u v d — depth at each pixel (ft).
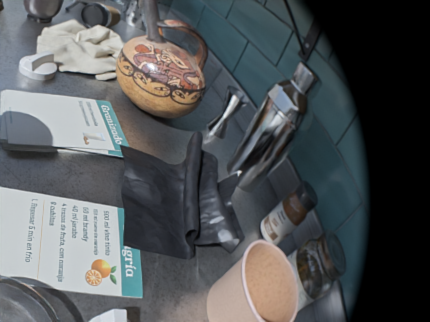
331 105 0.870
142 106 1.392
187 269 1.001
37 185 1.120
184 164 1.246
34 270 0.931
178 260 1.018
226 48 1.714
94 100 1.417
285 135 0.949
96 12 1.918
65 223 1.040
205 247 1.066
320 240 0.749
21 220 1.025
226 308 0.804
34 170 1.158
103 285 0.929
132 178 1.148
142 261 0.999
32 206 1.062
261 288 0.901
